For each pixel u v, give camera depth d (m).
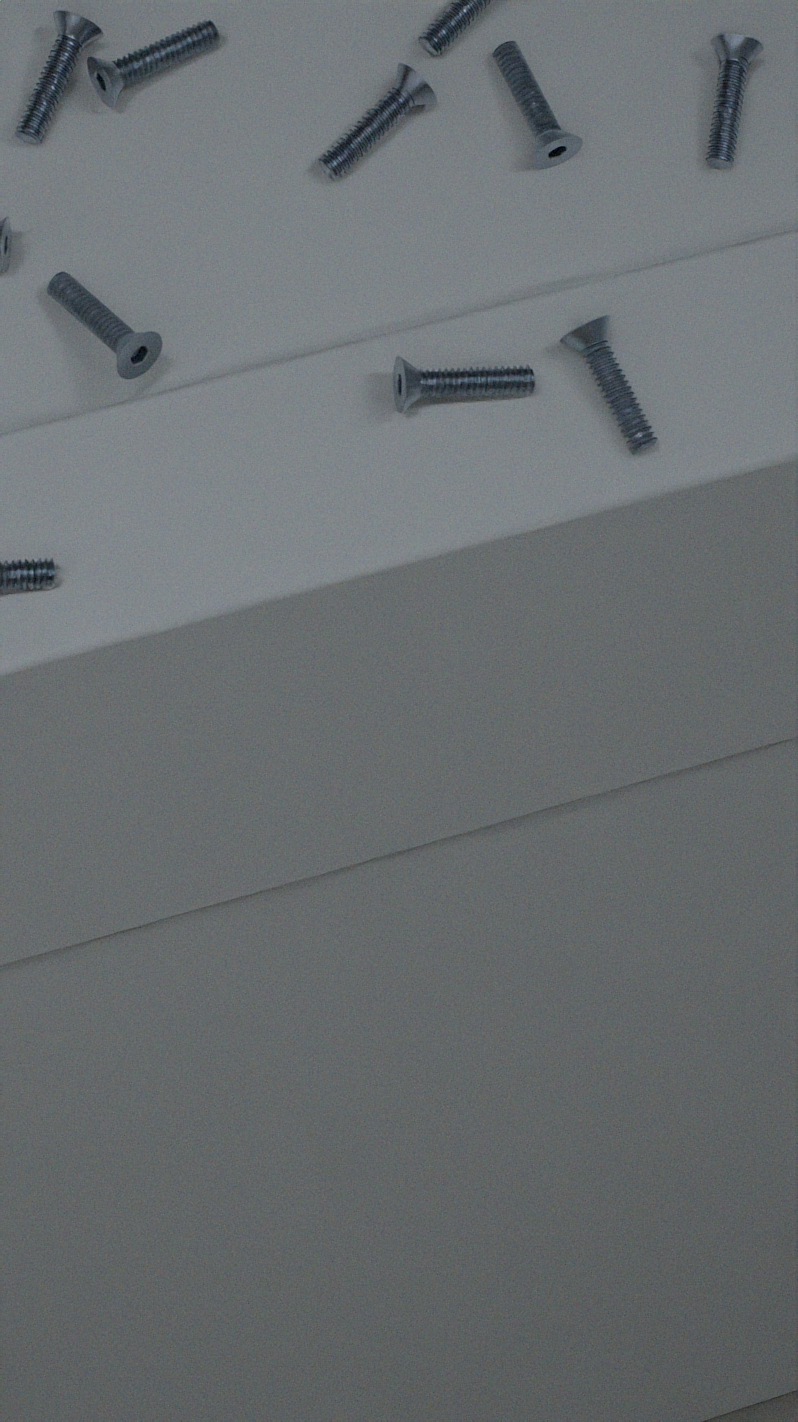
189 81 0.486
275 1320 0.725
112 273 0.477
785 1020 0.670
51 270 0.476
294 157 0.485
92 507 0.460
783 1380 0.909
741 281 0.479
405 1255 0.716
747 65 0.496
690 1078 0.680
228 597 0.458
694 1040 0.662
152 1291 0.685
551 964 0.605
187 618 0.457
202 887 0.528
